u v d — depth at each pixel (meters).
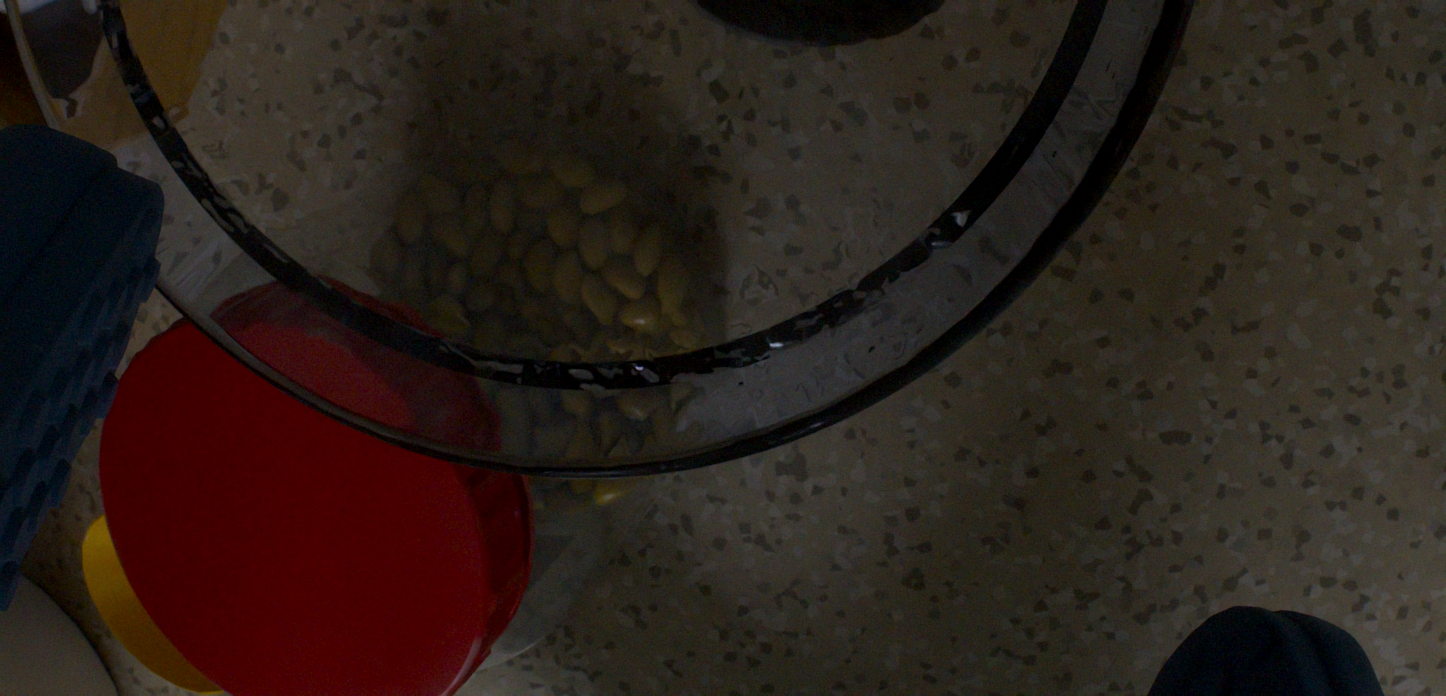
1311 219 0.294
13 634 0.407
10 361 0.059
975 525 0.336
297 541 0.234
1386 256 0.292
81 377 0.069
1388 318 0.295
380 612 0.233
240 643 0.244
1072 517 0.329
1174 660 0.100
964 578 0.340
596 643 0.374
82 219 0.069
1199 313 0.307
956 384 0.327
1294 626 0.093
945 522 0.338
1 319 0.061
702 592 0.361
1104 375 0.317
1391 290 0.293
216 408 0.231
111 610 0.404
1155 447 0.318
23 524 0.065
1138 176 0.303
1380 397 0.300
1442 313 0.291
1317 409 0.305
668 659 0.370
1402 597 0.311
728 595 0.359
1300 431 0.308
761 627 0.359
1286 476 0.312
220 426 0.231
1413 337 0.295
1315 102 0.287
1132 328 0.312
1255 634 0.092
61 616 0.427
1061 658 0.339
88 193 0.071
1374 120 0.285
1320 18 0.282
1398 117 0.283
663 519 0.358
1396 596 0.311
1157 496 0.321
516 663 0.383
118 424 0.238
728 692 0.367
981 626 0.343
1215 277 0.304
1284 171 0.293
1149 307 0.310
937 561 0.341
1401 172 0.286
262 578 0.238
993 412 0.327
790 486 0.346
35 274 0.065
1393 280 0.293
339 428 0.224
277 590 0.238
